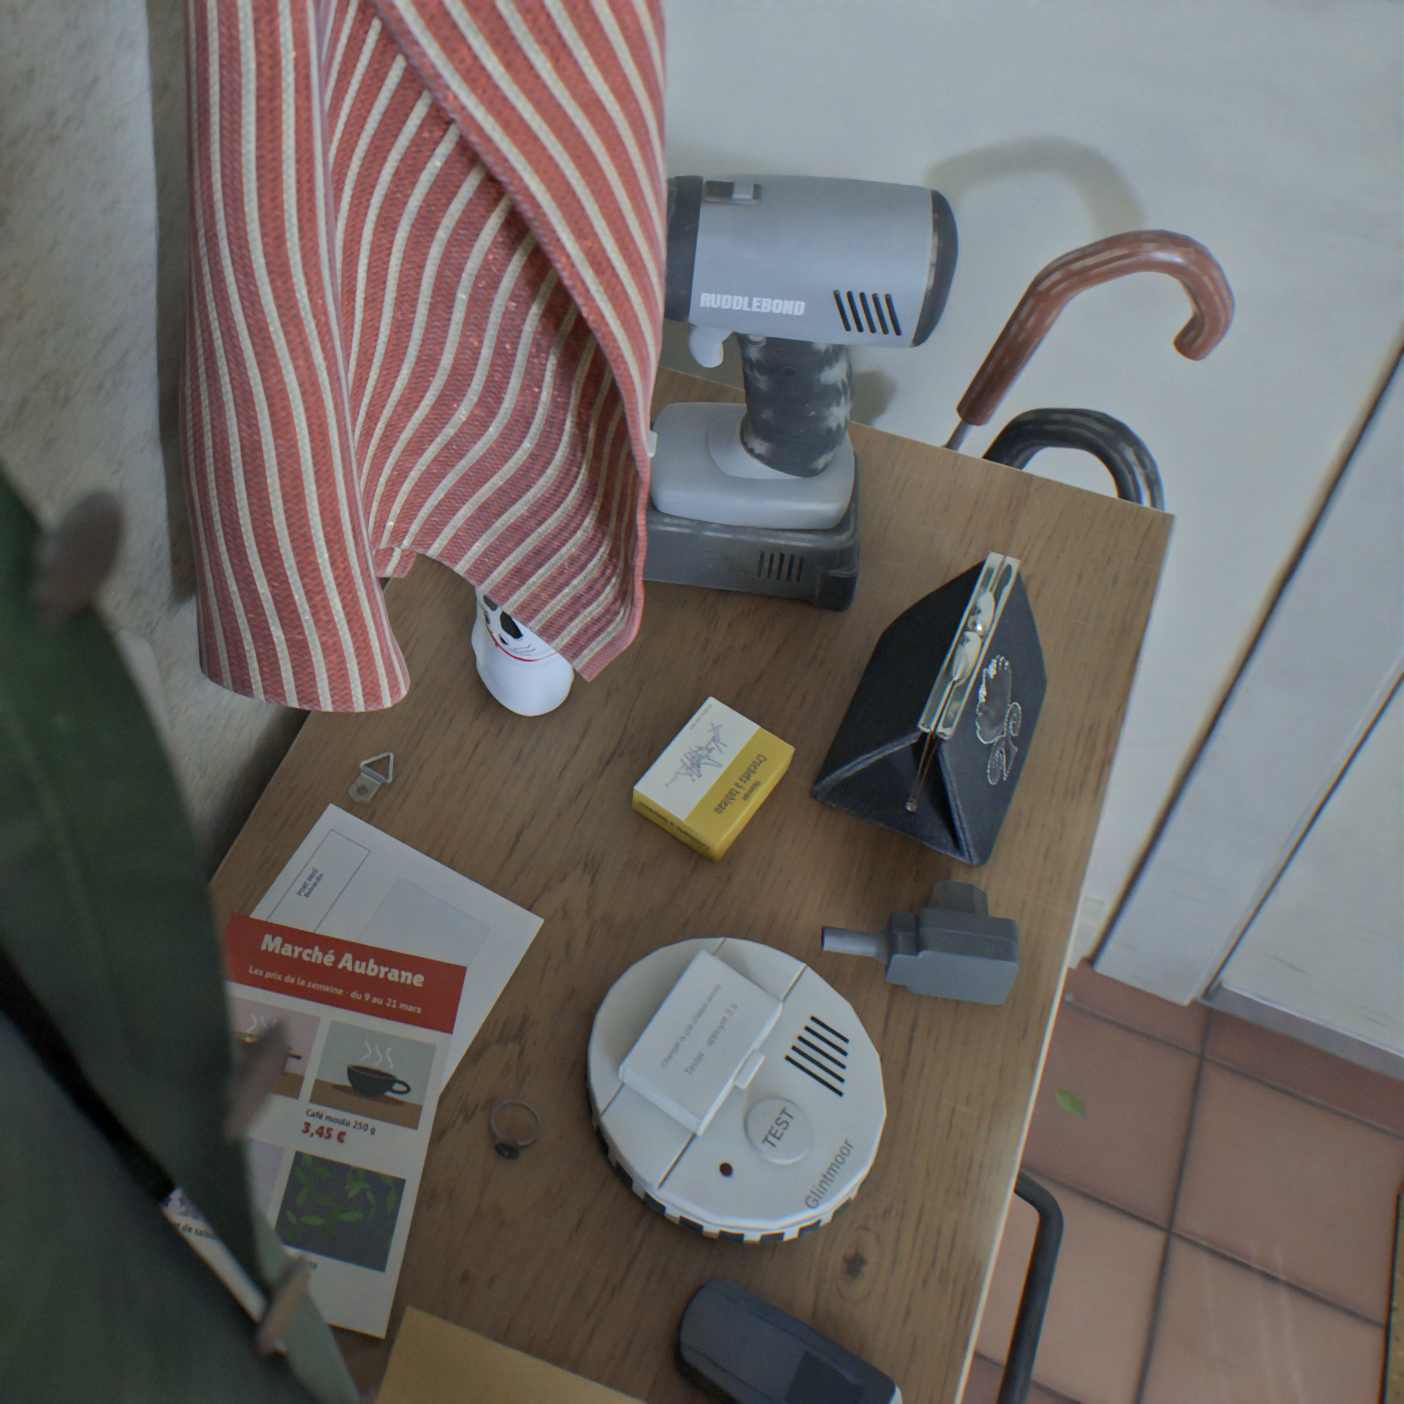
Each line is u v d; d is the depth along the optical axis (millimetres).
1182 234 977
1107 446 965
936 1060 701
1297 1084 1500
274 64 502
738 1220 644
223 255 554
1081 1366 1372
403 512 731
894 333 731
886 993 722
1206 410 1139
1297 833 1357
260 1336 299
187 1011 250
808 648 842
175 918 238
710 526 839
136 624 693
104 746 221
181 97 604
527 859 781
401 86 560
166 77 591
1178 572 1241
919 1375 626
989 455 1042
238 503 615
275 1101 715
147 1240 332
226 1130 249
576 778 806
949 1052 703
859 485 852
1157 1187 1456
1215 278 975
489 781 810
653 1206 666
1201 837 1392
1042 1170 1474
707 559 850
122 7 554
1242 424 1133
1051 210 1096
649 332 516
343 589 627
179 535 705
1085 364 1161
